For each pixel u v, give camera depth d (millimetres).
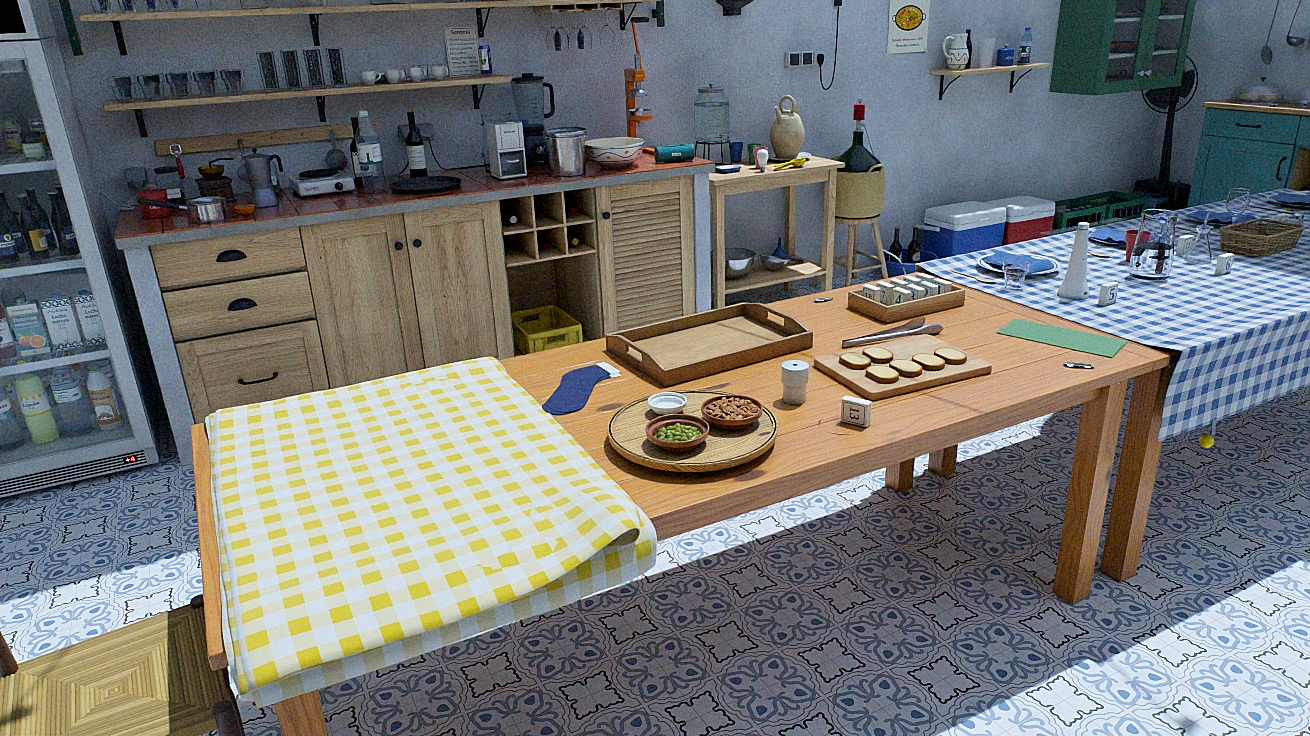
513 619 1456
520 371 2274
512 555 1494
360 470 1800
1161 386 2359
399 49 3900
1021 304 2628
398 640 1351
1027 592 2565
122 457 3361
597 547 1480
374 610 1378
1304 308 2465
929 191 5632
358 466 1816
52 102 2888
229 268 3320
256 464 1834
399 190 3633
